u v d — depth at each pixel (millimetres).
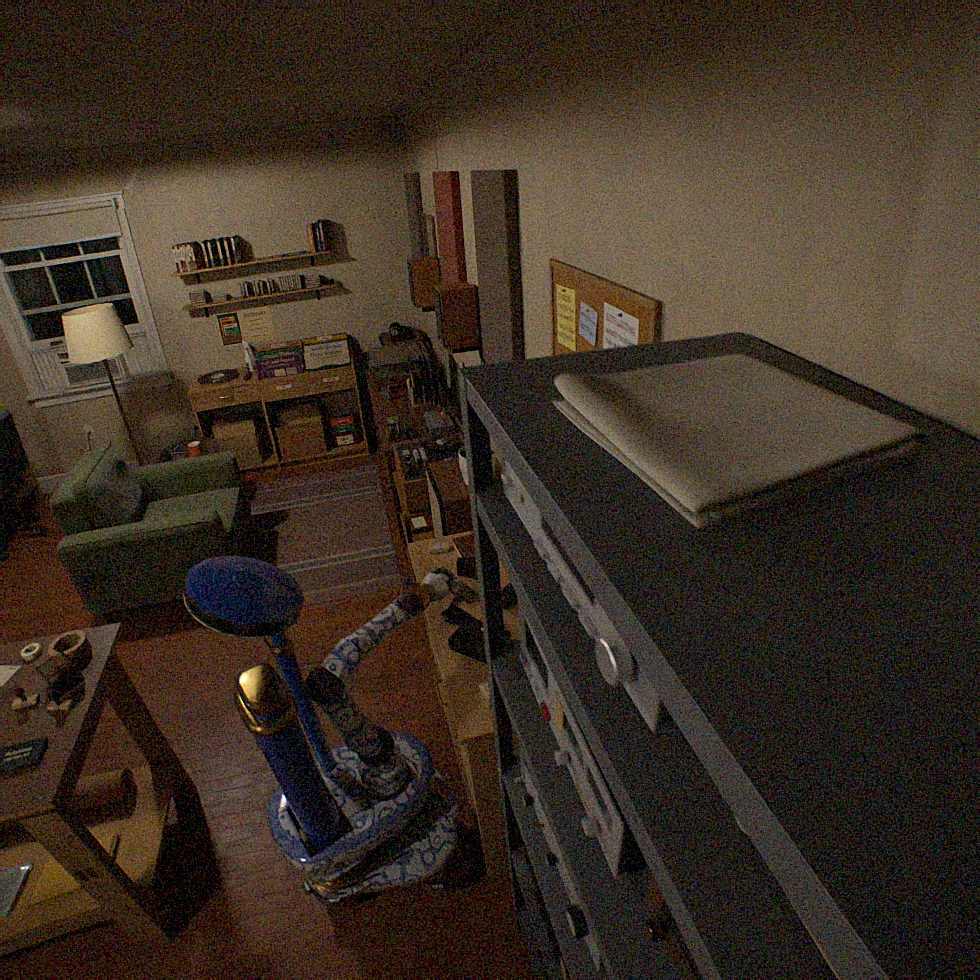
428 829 1706
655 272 1151
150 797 1820
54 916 1498
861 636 332
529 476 553
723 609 365
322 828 1474
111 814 1763
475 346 2785
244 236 3969
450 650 1653
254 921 1674
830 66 635
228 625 1230
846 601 360
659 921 583
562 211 1544
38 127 2356
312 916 1688
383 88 2487
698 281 1014
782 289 812
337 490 4129
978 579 365
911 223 585
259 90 2159
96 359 3088
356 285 4358
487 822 1623
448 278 3068
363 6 1198
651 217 1119
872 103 595
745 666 322
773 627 346
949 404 586
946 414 592
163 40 1287
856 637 332
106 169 3513
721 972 321
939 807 235
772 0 693
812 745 271
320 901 1646
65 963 1588
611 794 643
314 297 4310
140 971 1560
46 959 1599
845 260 687
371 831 1540
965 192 521
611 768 464
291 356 4049
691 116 919
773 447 515
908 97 554
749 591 377
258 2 1096
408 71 2099
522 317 2084
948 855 218
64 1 994
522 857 1373
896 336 637
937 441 547
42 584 3280
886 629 335
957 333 561
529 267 1904
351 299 4395
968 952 191
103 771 2158
